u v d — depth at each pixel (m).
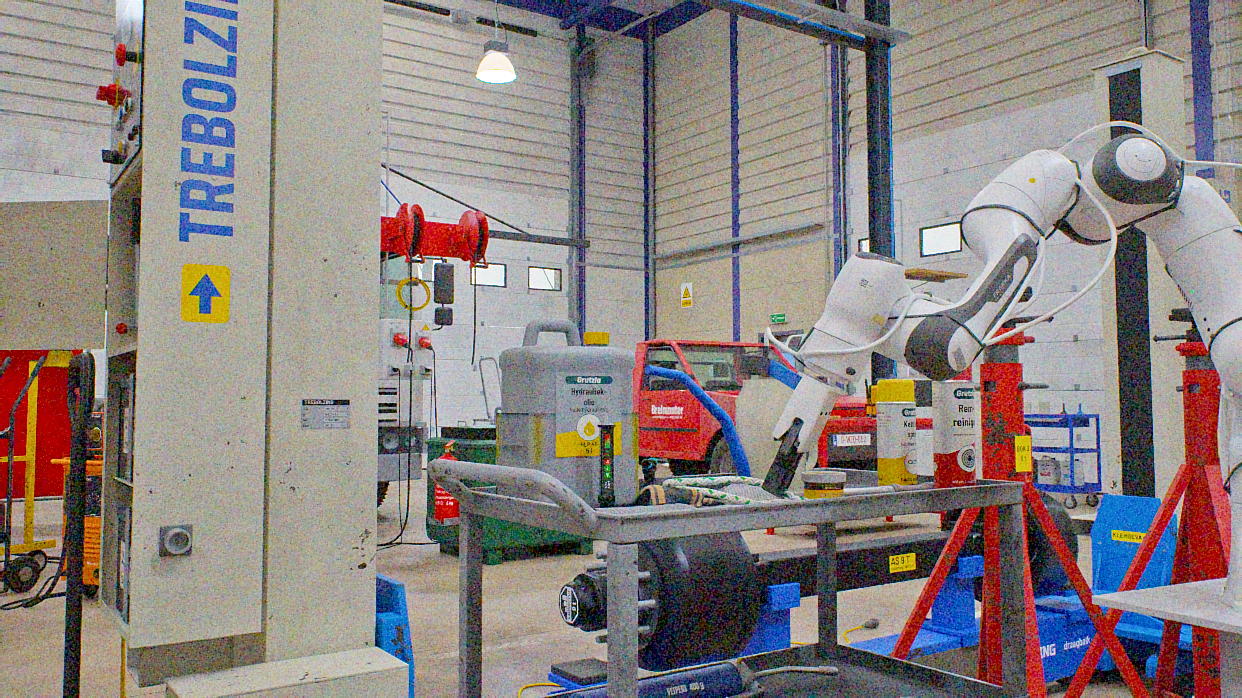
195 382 1.771
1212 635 2.590
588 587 2.422
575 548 6.740
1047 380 11.396
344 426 2.002
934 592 2.141
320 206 1.998
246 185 1.839
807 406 1.348
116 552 2.056
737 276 16.039
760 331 15.545
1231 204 4.098
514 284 16.271
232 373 1.808
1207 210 1.398
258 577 1.816
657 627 2.425
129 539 1.868
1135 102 4.021
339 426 1.996
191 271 1.776
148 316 1.733
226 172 1.820
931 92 12.961
